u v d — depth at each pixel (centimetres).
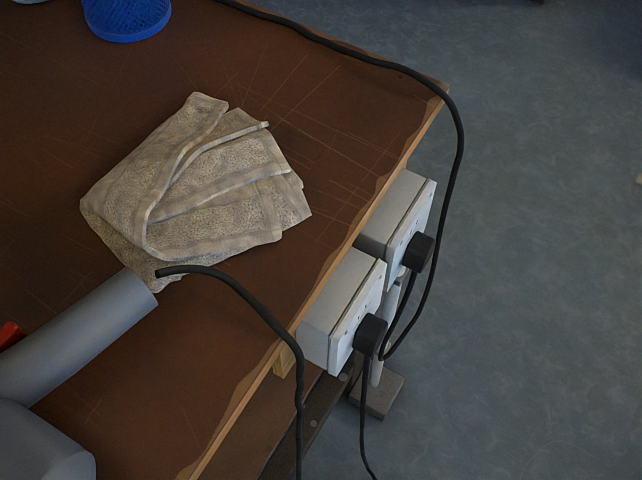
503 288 133.0
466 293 132.4
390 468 114.7
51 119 57.4
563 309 130.6
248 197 50.7
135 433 43.4
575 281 133.9
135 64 60.8
